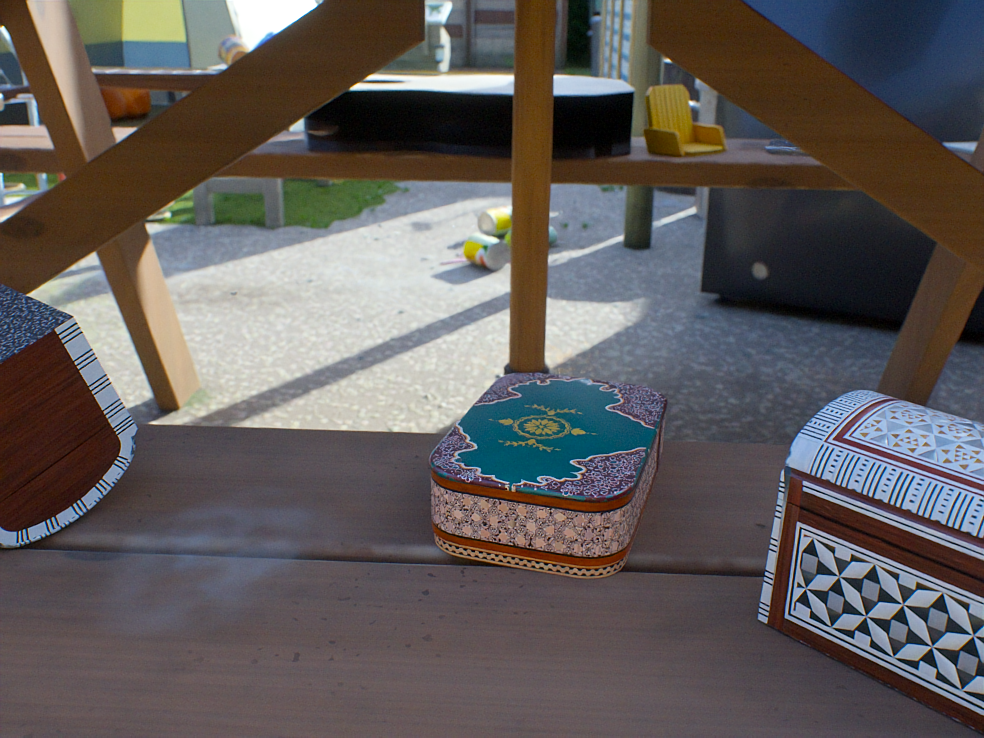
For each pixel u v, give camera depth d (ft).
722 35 2.819
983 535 0.942
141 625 1.138
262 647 1.102
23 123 16.239
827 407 1.117
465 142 4.468
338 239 9.225
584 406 1.455
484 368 6.045
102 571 1.243
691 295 7.598
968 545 0.946
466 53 32.459
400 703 1.017
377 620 1.152
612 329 6.791
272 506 1.407
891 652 1.035
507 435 1.355
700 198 10.240
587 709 1.011
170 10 19.119
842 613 1.068
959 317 4.590
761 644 1.117
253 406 5.445
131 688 1.034
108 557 1.274
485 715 1.001
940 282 4.614
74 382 1.289
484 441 1.336
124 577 1.231
